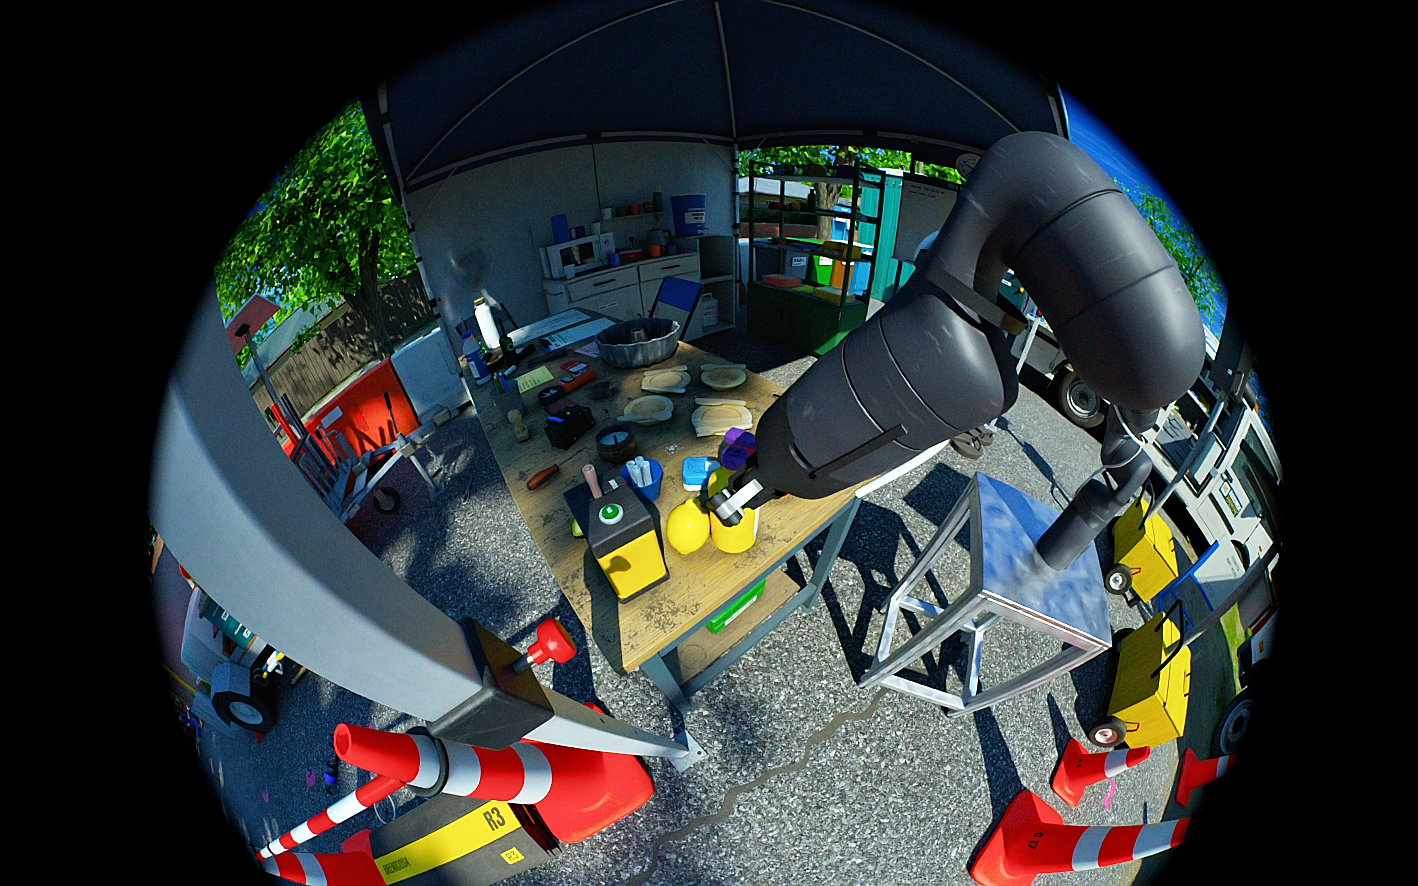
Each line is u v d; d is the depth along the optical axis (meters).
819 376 0.155
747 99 1.145
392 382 1.825
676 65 0.666
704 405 0.779
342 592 0.062
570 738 0.242
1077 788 0.572
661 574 0.493
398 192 0.736
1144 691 0.502
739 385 0.860
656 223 2.185
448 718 0.115
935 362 0.099
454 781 0.356
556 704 0.219
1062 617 0.436
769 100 1.105
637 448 0.708
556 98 0.715
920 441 0.135
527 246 1.766
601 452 0.635
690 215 2.063
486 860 0.583
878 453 0.152
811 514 0.584
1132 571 0.990
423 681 0.098
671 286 1.638
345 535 0.075
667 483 0.639
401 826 0.573
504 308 1.902
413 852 0.506
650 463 0.606
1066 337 0.059
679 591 0.502
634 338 0.924
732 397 0.822
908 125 0.874
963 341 0.088
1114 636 0.915
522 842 0.653
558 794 0.634
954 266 0.073
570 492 0.425
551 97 0.685
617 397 0.847
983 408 0.101
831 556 0.984
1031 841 0.472
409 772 0.279
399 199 0.806
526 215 1.571
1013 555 0.532
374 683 0.079
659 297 1.729
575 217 1.767
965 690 0.918
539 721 0.168
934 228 1.418
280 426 0.875
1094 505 0.373
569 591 0.504
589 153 1.419
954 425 0.116
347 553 0.072
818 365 0.159
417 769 0.295
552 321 1.396
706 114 1.373
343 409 1.582
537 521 0.594
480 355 0.942
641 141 1.526
